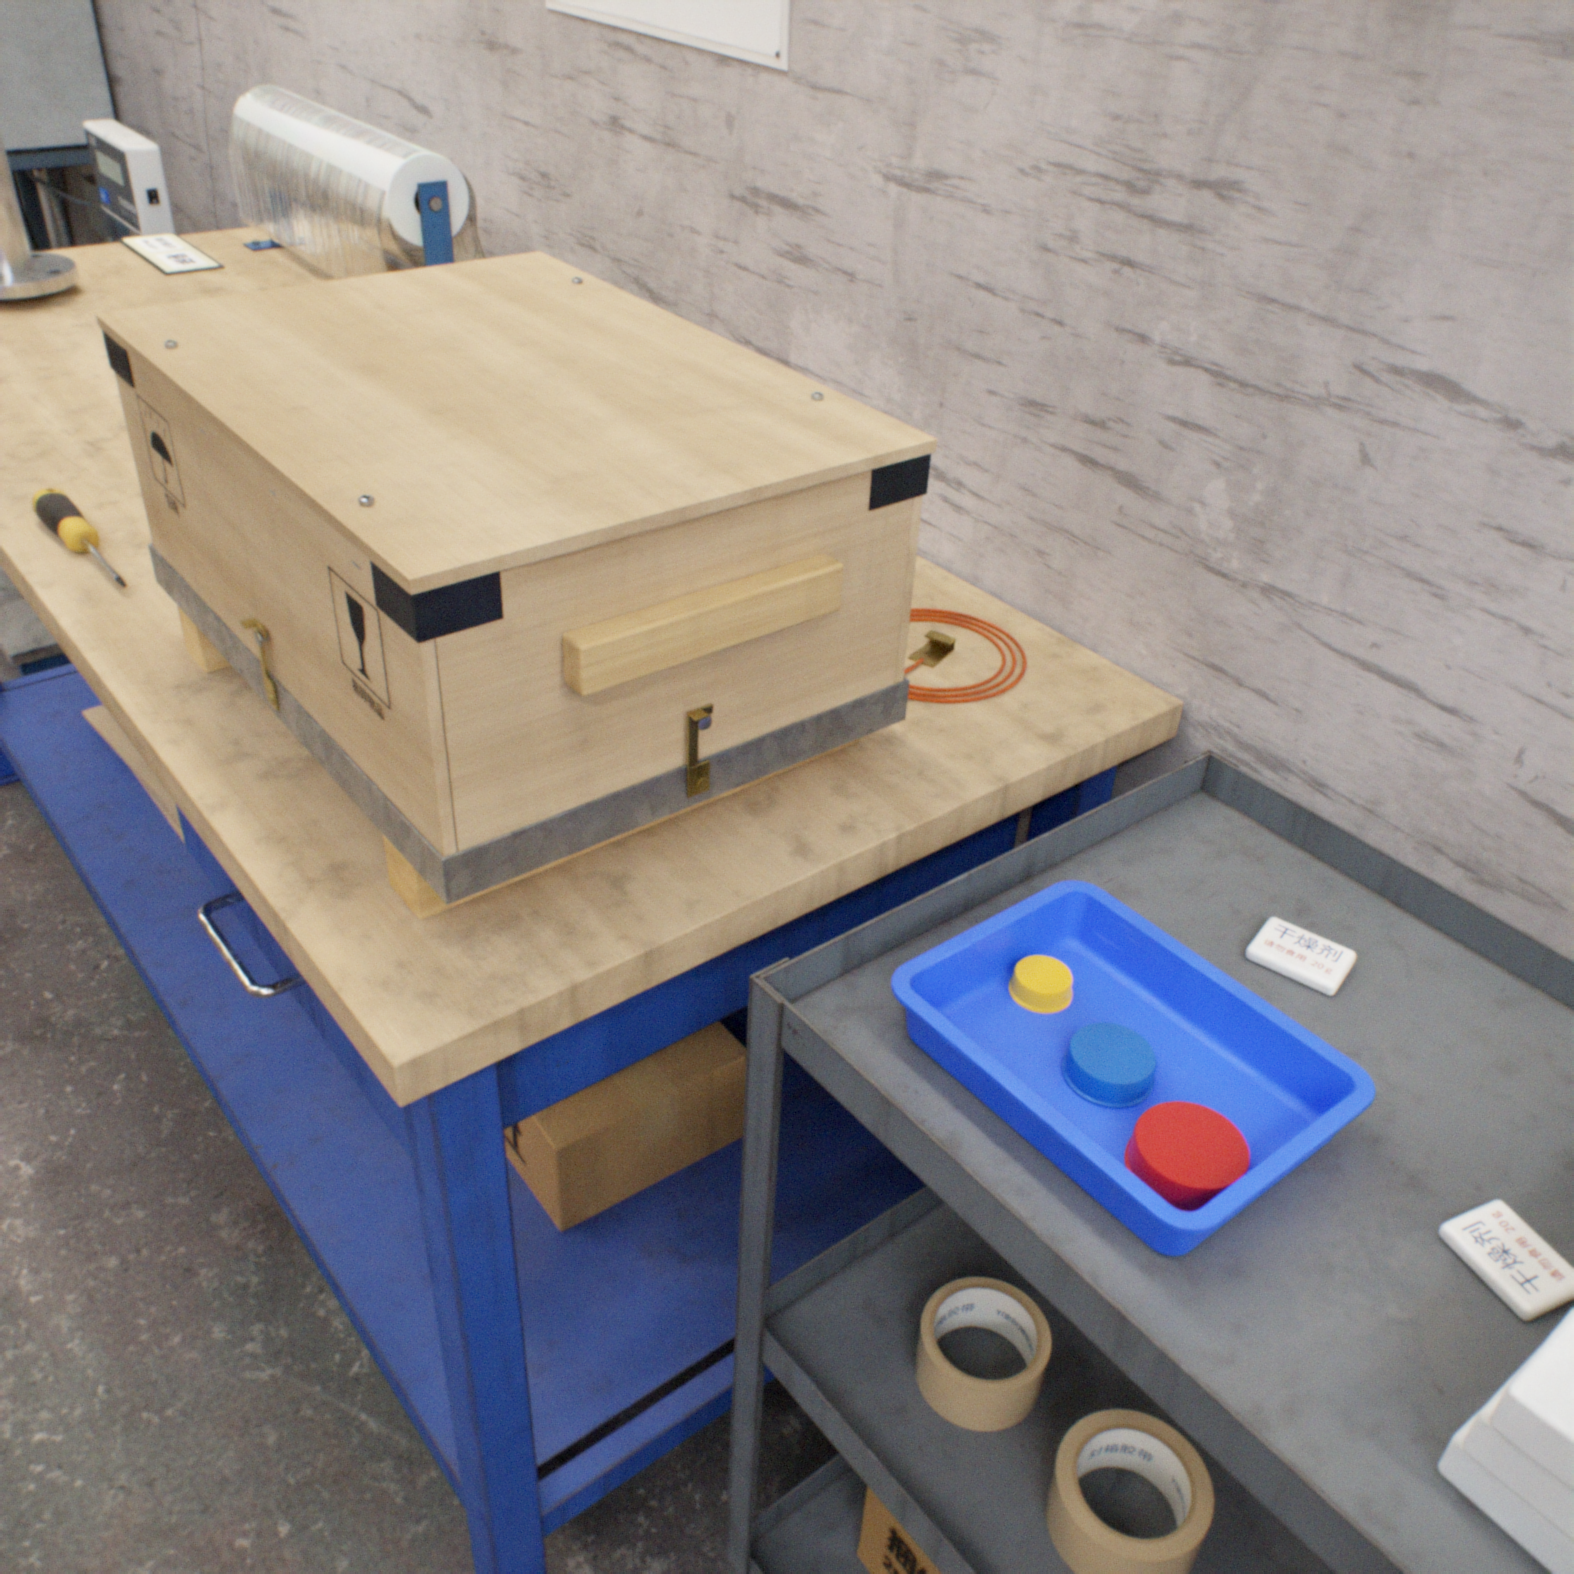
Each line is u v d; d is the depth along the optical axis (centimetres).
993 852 129.7
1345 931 100.0
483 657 81.3
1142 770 129.0
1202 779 112.8
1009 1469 100.7
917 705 119.0
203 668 117.1
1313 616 109.7
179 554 112.4
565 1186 147.1
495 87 177.2
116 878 194.1
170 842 201.1
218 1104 167.7
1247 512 111.3
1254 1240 77.9
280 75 226.0
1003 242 121.7
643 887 97.6
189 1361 153.9
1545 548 94.1
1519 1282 75.2
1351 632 107.6
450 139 190.2
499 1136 96.7
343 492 83.9
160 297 196.8
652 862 99.9
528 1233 150.5
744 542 89.8
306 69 217.9
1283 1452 67.9
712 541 88.1
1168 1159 79.0
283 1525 140.1
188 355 101.4
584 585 83.4
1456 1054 90.6
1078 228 115.1
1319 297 100.8
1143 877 103.9
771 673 97.1
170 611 125.4
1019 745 114.8
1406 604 103.3
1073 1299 72.6
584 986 90.3
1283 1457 63.9
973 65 118.1
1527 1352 73.0
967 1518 97.7
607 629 84.4
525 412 95.8
